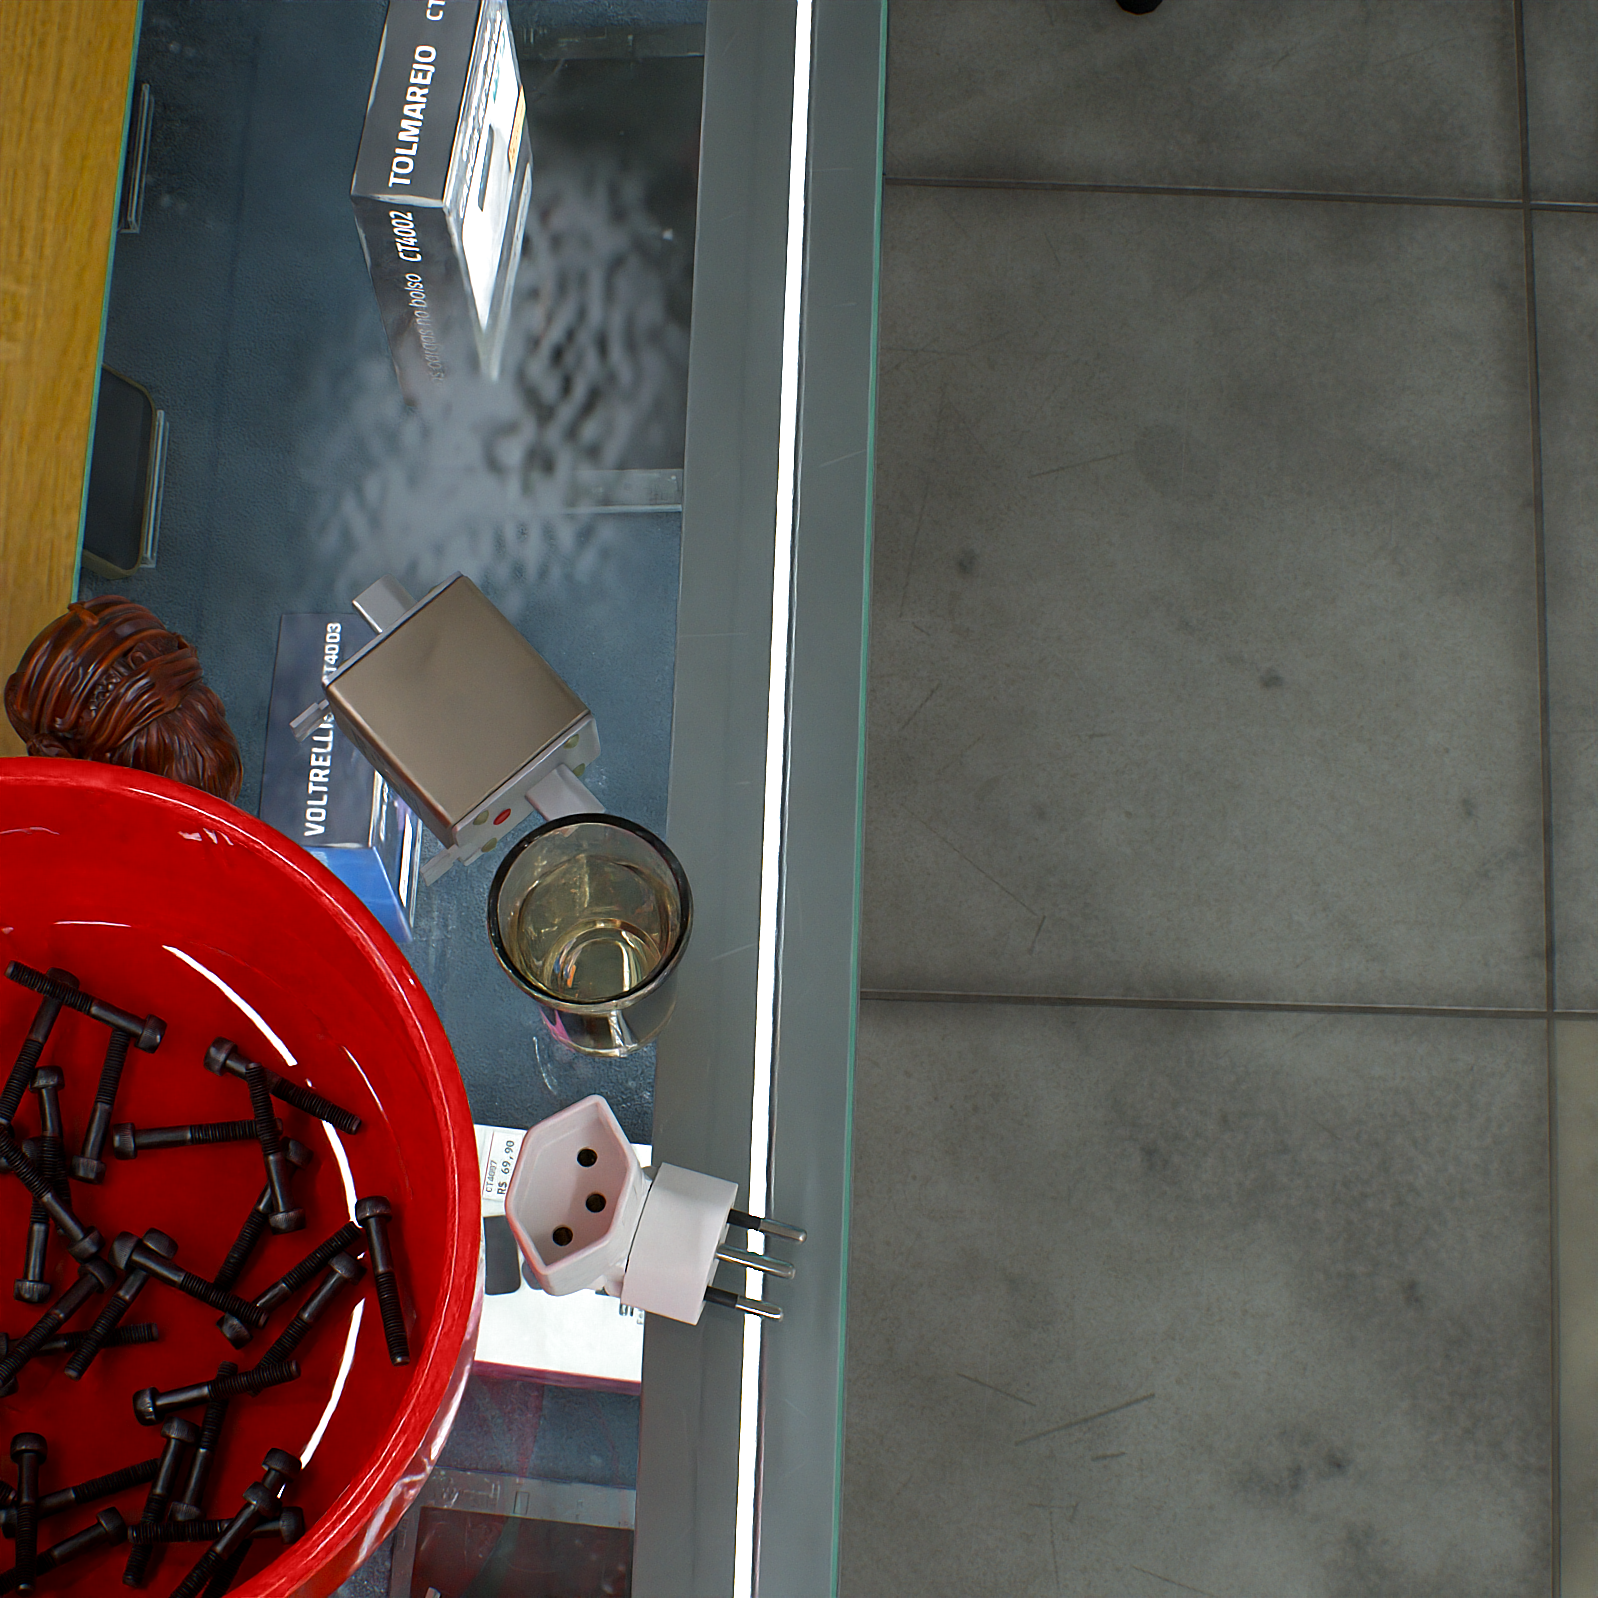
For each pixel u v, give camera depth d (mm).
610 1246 842
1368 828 1903
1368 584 1942
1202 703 1924
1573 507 1954
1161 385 1976
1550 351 1981
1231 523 1953
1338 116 2023
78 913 886
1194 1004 1878
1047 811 1908
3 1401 862
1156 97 2027
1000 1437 1814
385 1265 859
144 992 888
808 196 974
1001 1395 1820
